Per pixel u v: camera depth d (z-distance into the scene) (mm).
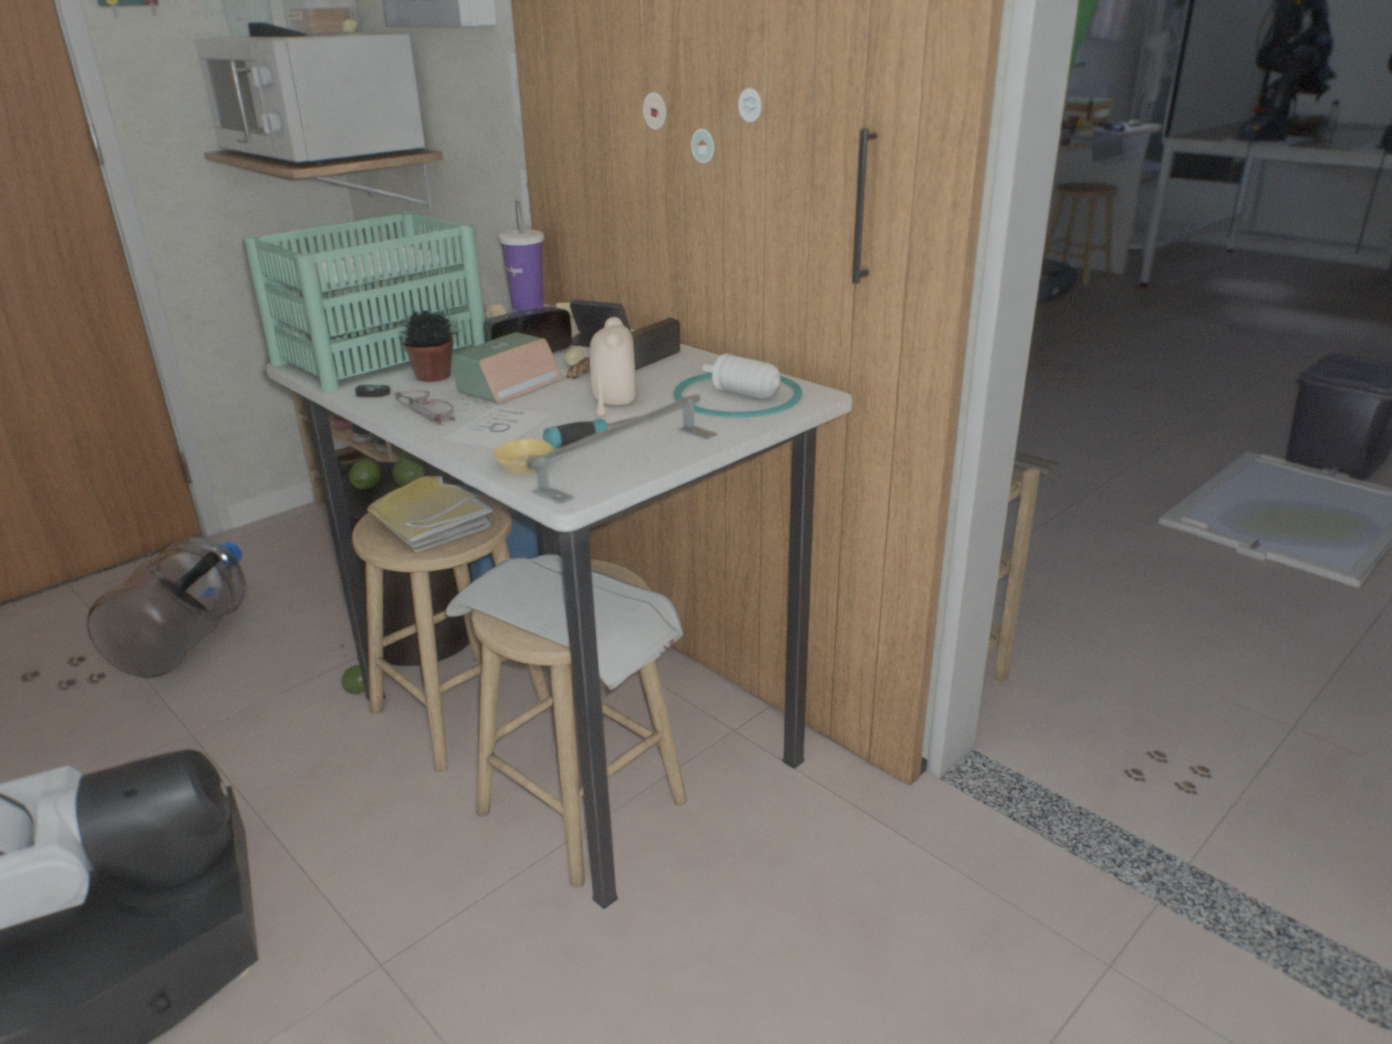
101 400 2565
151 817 1425
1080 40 1505
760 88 1588
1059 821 1811
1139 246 5779
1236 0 4793
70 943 1415
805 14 1483
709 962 1562
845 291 1602
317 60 2175
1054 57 1385
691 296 1864
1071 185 5132
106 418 2587
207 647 2370
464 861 1758
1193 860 1723
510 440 1480
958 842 1772
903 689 1808
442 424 1545
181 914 1456
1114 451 3260
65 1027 1323
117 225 2464
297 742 2054
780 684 2061
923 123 1404
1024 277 1524
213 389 2751
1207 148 4635
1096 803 1849
